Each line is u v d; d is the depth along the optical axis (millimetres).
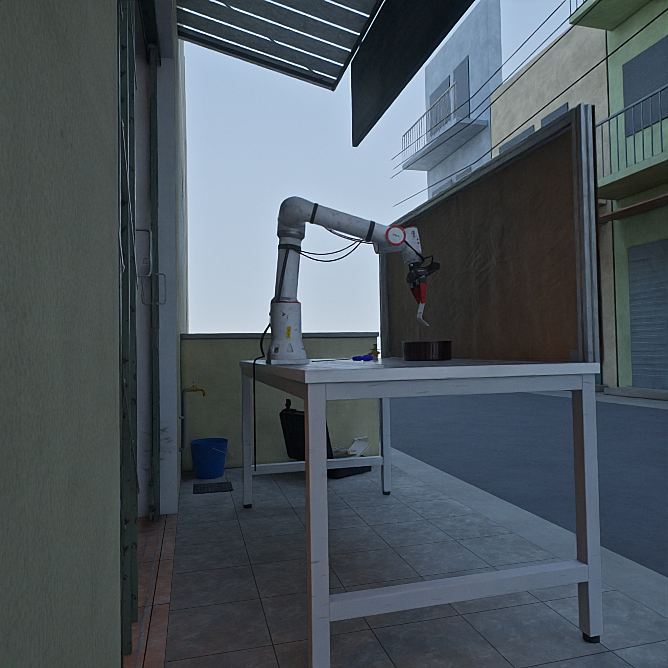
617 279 9530
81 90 412
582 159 1541
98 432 473
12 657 244
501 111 13026
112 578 546
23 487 262
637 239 9095
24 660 261
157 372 2705
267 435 3939
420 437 5077
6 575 237
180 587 1918
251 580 1966
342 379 1328
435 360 2031
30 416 275
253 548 2286
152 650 1514
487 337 2122
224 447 3603
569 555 2149
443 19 2426
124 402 1490
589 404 1531
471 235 2236
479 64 13993
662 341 8584
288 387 1568
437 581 1424
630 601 1755
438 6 2474
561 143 1694
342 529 2509
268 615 1703
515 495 3034
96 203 474
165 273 2833
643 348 8946
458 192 2292
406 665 1421
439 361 1922
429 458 4098
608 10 9023
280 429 3966
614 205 9581
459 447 4531
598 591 1518
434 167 16627
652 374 8776
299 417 3546
